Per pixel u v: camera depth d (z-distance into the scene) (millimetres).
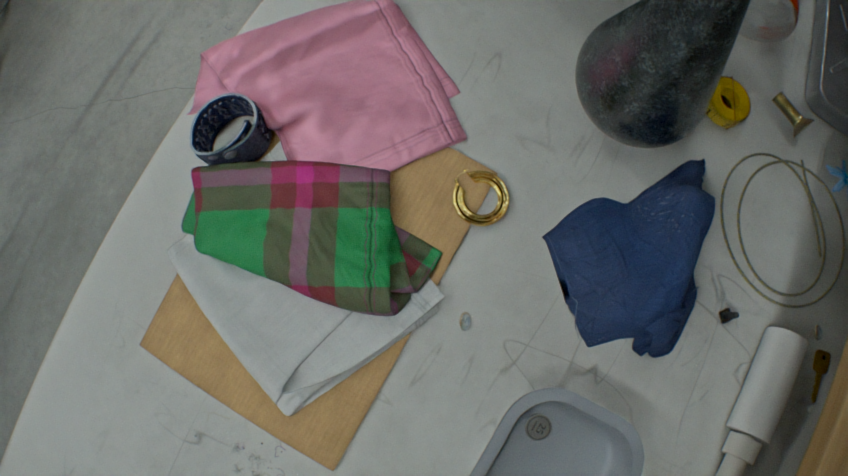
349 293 387
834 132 460
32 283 1148
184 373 404
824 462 210
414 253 419
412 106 444
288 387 394
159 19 1288
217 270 411
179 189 437
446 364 414
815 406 407
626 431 366
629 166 446
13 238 1169
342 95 438
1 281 1147
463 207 427
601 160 447
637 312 387
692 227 367
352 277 390
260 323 405
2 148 1216
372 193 413
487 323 420
